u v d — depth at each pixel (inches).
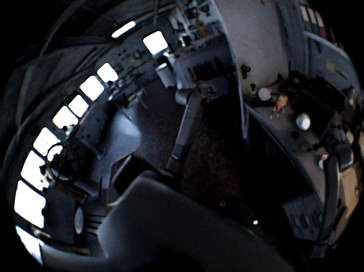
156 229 4.18
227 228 3.42
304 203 14.91
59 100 91.46
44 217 31.29
